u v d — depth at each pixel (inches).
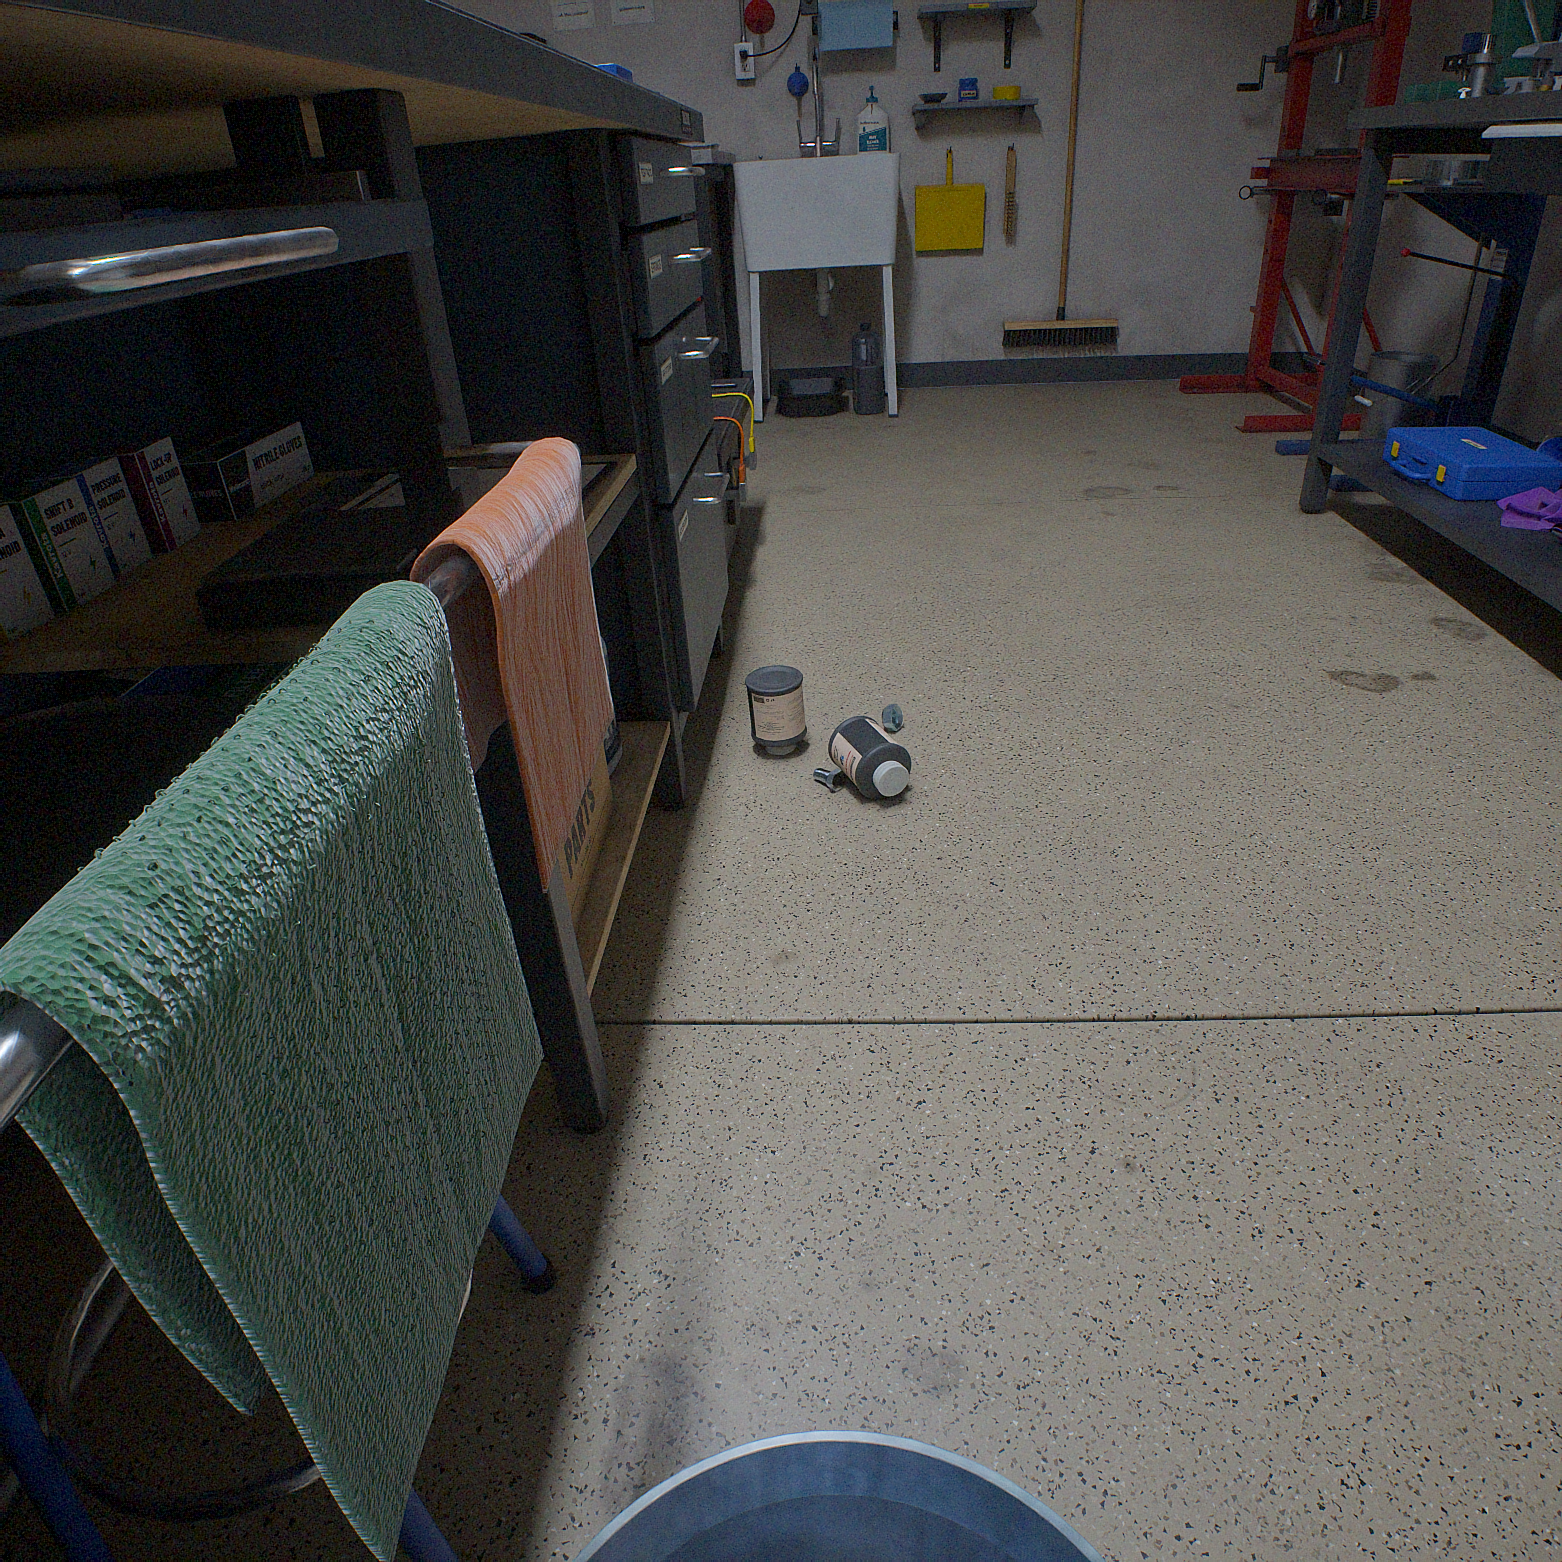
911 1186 35.73
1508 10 72.63
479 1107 15.38
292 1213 10.17
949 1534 19.93
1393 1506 25.70
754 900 50.39
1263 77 129.85
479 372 46.63
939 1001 43.62
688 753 63.46
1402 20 102.52
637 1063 41.52
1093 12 133.56
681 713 57.19
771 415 149.59
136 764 18.16
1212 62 135.75
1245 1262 32.30
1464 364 115.85
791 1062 41.12
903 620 79.73
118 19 10.85
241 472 41.78
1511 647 70.14
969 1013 42.89
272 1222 9.82
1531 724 60.73
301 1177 10.33
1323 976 43.36
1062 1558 18.26
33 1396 25.22
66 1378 23.21
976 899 49.45
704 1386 30.01
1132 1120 37.56
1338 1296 31.01
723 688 71.10
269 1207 9.78
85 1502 27.42
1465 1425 27.28
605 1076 38.51
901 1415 28.94
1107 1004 42.82
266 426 45.90
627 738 53.02
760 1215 35.07
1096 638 74.89
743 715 67.43
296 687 11.49
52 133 21.27
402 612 13.69
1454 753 58.35
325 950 10.93
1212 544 91.34
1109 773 58.65
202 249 11.15
